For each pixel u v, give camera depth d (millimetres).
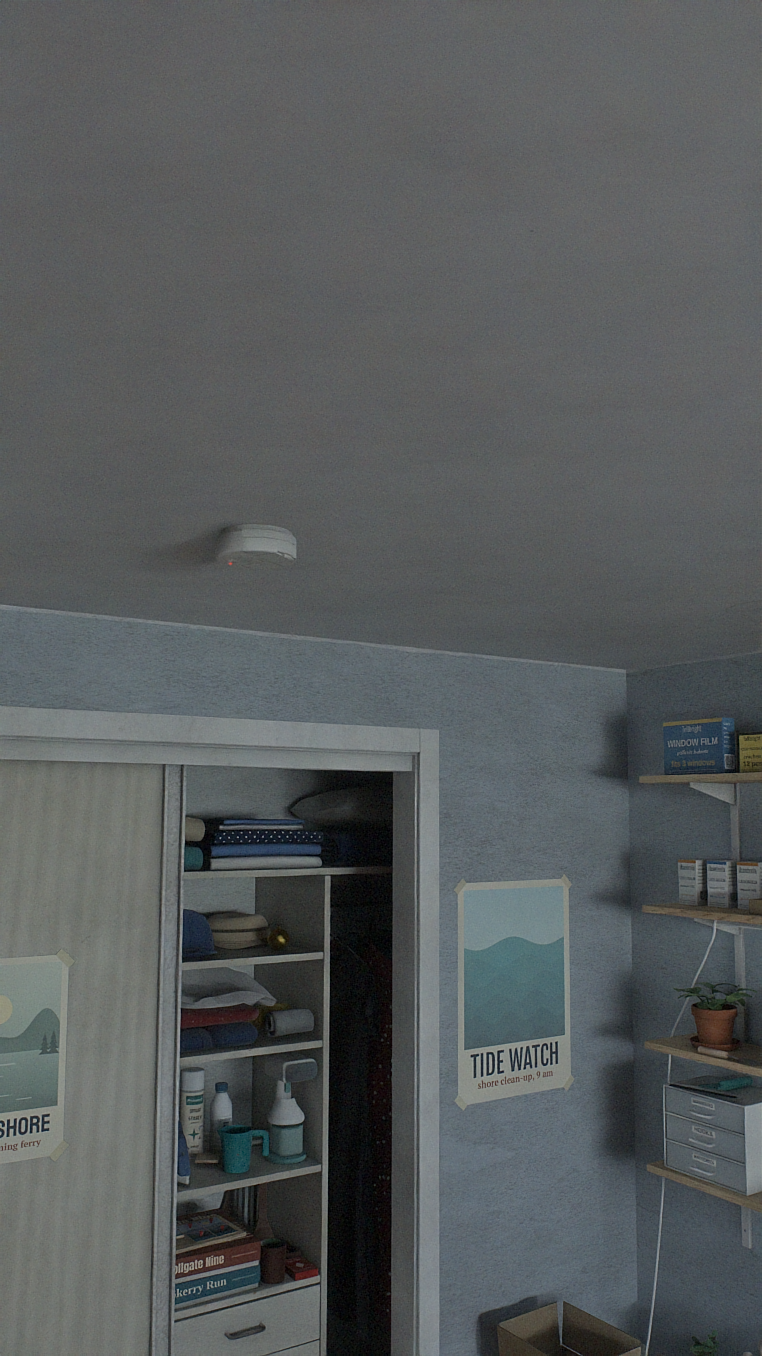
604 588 1979
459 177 690
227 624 2387
